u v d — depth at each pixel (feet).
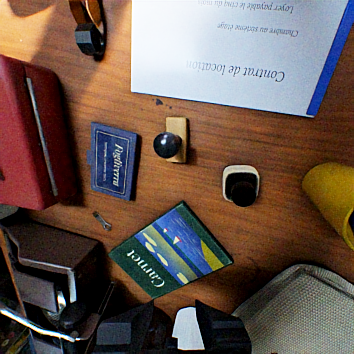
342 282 0.862
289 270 0.880
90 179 1.005
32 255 0.956
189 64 0.703
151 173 0.921
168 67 0.720
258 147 0.779
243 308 1.039
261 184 0.836
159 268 1.099
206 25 0.648
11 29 0.787
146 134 0.850
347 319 0.782
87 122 0.882
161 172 0.908
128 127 0.853
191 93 0.739
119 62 0.756
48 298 0.949
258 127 0.749
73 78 0.816
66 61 0.794
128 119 0.839
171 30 0.673
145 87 0.764
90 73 0.794
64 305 1.244
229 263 0.984
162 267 1.091
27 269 1.040
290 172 0.792
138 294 1.302
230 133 0.779
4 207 1.069
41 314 1.242
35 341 1.173
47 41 0.778
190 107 0.770
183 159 0.807
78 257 1.000
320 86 0.647
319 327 0.829
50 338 1.370
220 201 0.907
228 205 0.907
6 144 0.734
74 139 0.930
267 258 0.981
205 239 0.955
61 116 0.864
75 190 1.017
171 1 0.641
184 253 1.018
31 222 1.176
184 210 0.912
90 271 1.118
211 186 0.886
